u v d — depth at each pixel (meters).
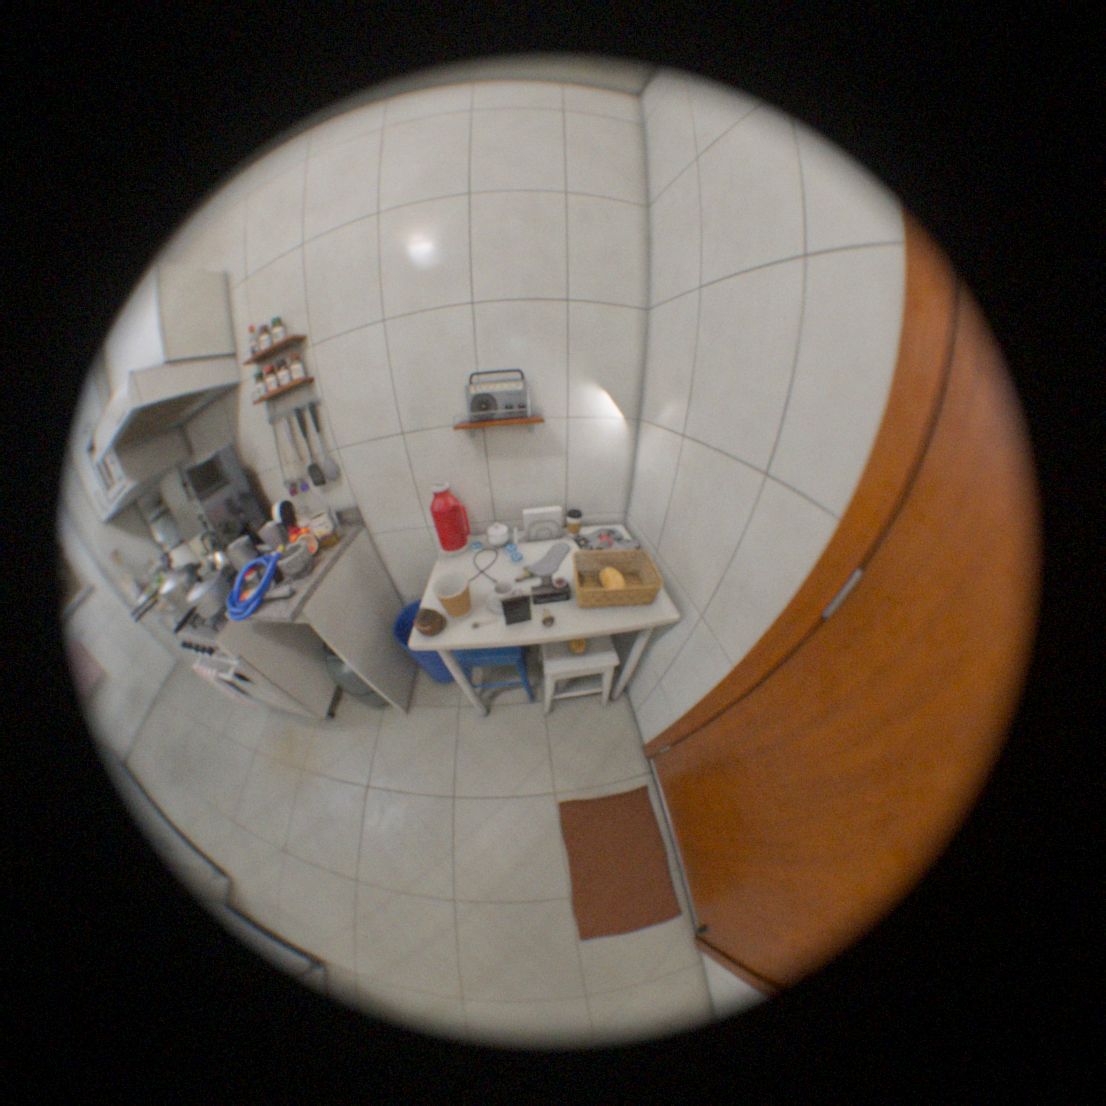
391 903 0.337
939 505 0.086
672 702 0.742
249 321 0.344
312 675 0.886
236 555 0.607
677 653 0.728
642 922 0.328
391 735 0.957
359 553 0.895
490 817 0.713
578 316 0.615
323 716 0.875
